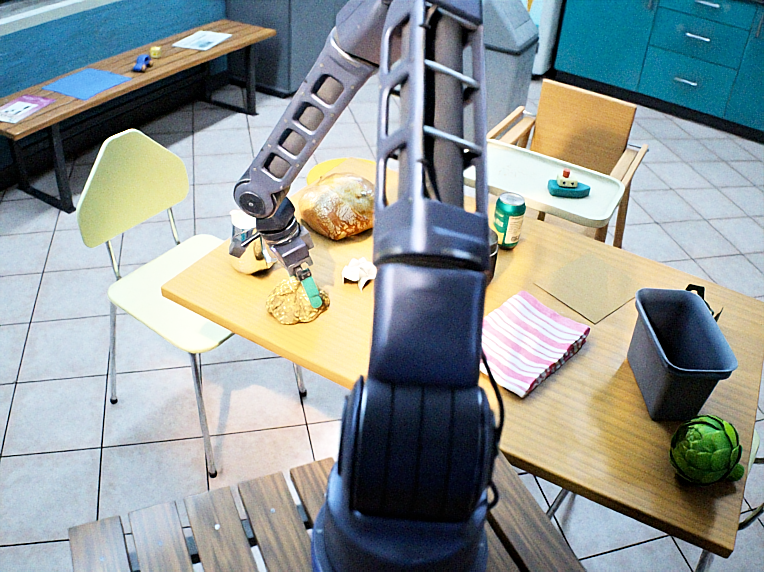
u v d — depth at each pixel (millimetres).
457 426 575
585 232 1915
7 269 2475
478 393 600
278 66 3885
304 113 985
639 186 3442
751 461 1402
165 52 3268
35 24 2792
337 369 1146
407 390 596
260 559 1622
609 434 1067
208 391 2070
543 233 1553
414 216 626
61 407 1953
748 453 1046
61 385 2025
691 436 952
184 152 3356
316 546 718
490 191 1668
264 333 1204
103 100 2778
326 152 3455
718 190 3503
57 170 2716
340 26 874
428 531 621
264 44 3855
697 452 936
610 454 1033
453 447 569
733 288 2750
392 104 4048
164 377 2100
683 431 972
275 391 2096
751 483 1907
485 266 646
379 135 711
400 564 617
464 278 614
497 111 3304
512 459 1028
